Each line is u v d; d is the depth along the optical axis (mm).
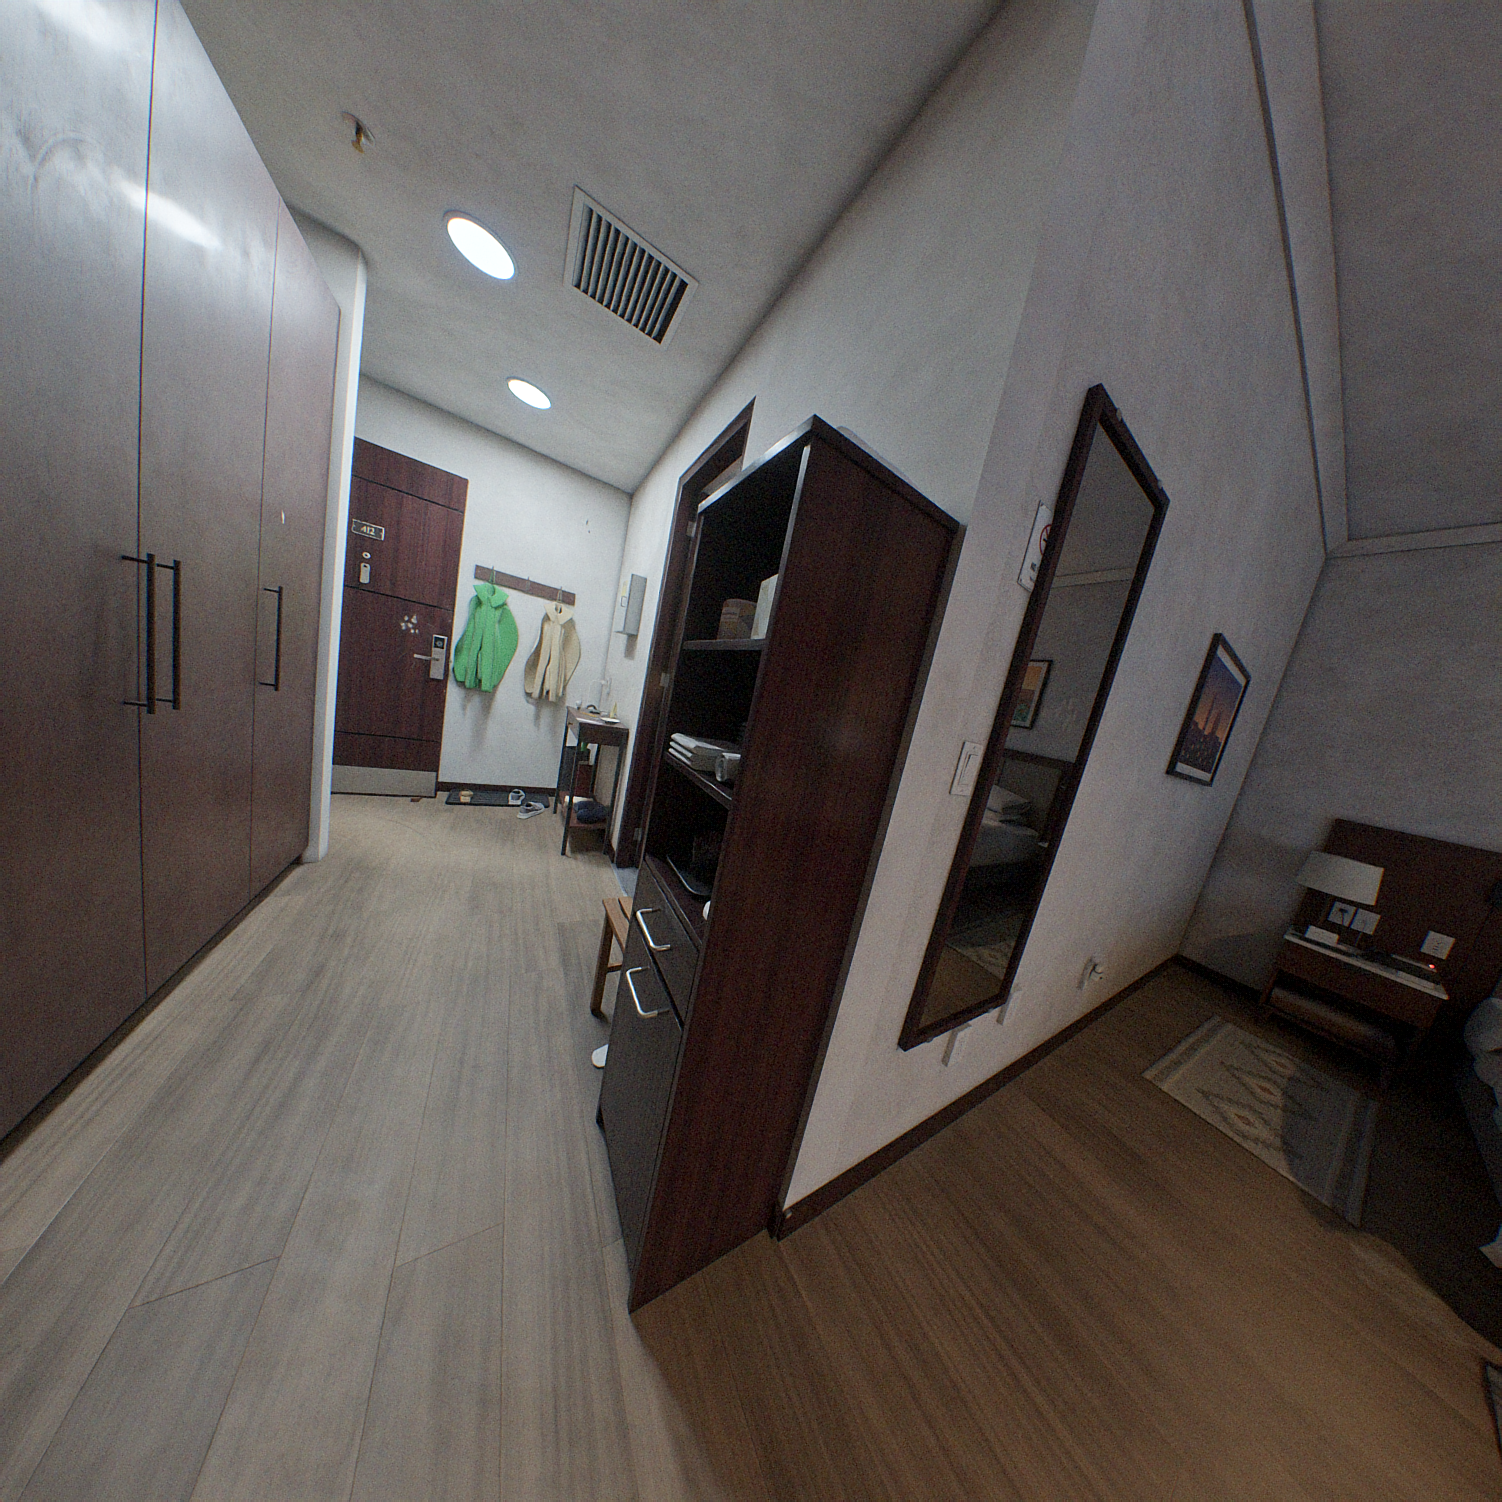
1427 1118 1721
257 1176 813
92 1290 629
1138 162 708
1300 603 2318
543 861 2355
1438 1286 1050
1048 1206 1086
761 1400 680
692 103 956
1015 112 685
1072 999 1697
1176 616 1300
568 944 1716
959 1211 1033
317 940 1440
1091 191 663
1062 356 718
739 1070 742
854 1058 899
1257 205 979
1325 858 2155
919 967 953
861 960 823
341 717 2538
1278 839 2474
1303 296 1229
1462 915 1928
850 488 578
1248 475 1366
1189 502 1153
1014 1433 694
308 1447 549
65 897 795
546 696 3265
